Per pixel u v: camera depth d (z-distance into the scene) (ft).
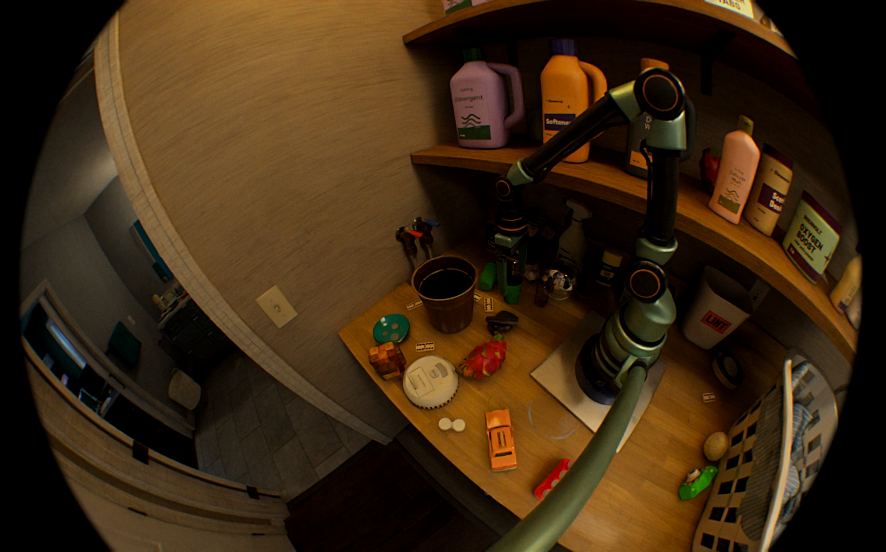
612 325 1.207
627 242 2.010
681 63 0.601
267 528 2.166
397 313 2.386
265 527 2.141
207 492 1.515
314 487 3.419
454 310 1.850
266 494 2.842
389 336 2.166
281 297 1.734
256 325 1.649
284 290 1.750
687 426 0.941
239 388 5.418
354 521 2.912
